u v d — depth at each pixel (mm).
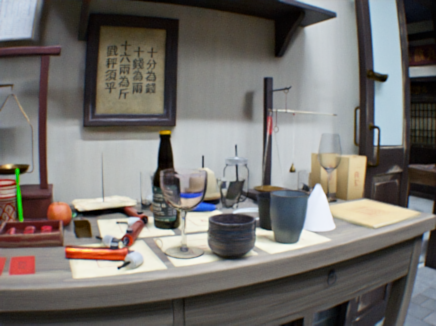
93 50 982
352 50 1459
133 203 960
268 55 1269
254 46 1240
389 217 869
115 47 1022
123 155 1078
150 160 1118
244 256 645
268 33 1261
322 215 813
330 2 1385
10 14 814
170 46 1089
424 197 5032
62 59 960
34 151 952
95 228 789
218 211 1003
